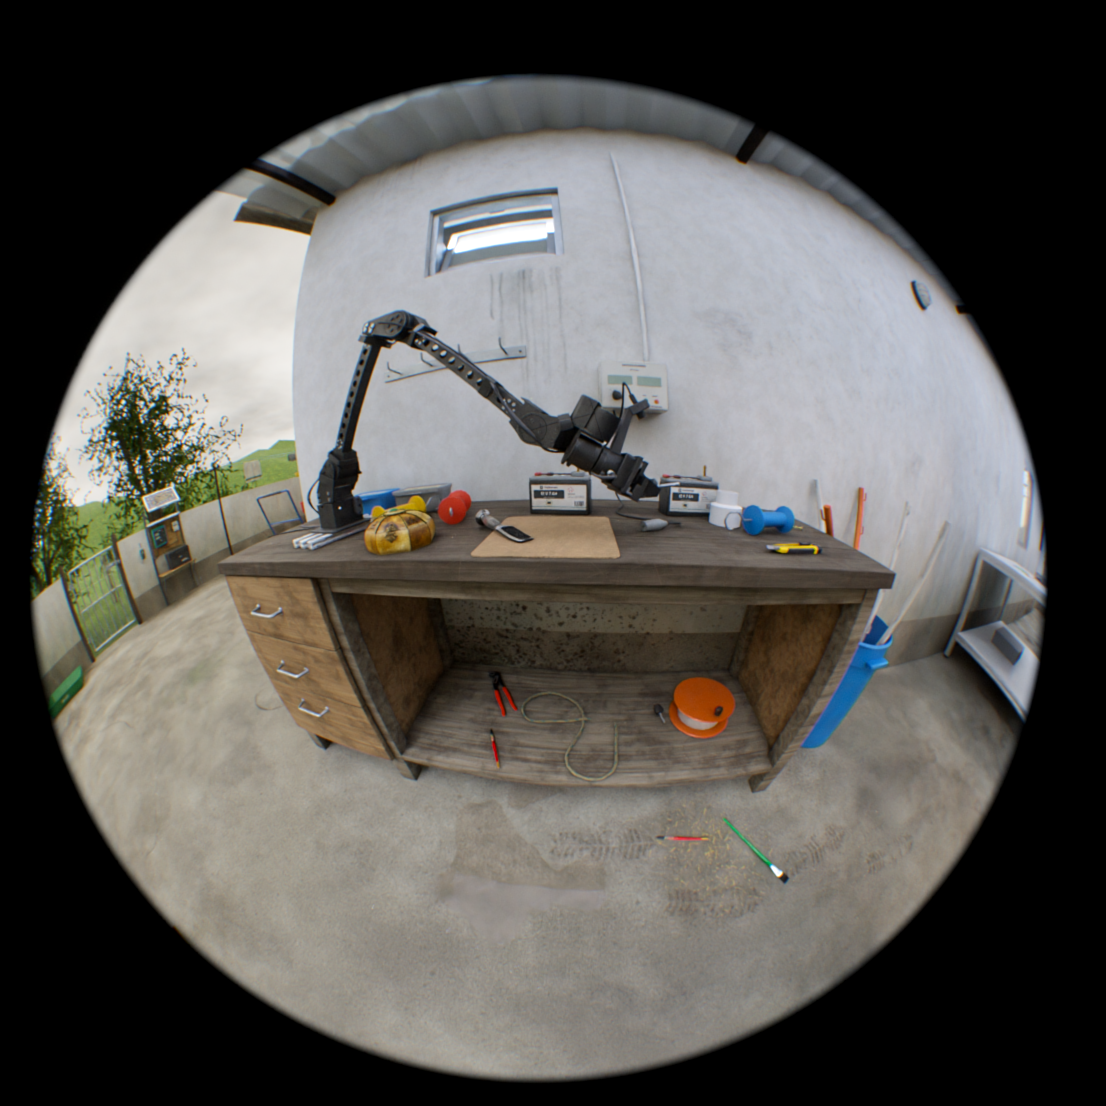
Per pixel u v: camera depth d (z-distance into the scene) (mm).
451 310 768
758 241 445
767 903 358
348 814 736
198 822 413
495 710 1059
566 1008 197
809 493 837
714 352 719
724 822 679
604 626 1173
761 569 428
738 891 438
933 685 733
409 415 943
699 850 613
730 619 1087
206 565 2910
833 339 553
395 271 693
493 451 967
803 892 328
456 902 516
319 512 700
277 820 615
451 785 915
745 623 1038
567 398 867
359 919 391
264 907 277
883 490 733
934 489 612
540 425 477
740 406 778
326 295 727
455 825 768
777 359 671
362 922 384
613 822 767
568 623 1189
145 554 1758
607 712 1026
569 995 239
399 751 841
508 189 496
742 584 443
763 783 717
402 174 407
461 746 905
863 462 722
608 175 416
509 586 540
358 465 695
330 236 567
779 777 765
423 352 842
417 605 1063
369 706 757
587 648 1225
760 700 885
